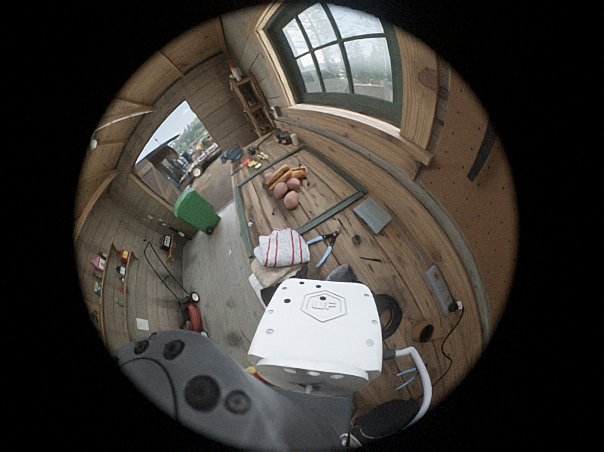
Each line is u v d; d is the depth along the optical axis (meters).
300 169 0.543
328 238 0.436
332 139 0.541
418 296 0.245
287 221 0.518
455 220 0.147
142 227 1.236
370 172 0.403
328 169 0.587
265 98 0.825
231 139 1.391
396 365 0.160
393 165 0.315
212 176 3.332
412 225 0.318
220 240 1.884
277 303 0.098
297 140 0.758
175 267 1.783
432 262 0.260
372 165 0.372
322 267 0.399
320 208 0.499
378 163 0.376
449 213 0.163
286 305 0.095
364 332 0.060
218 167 3.518
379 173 0.360
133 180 0.740
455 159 0.088
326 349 0.052
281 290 0.117
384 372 0.161
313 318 0.080
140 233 1.156
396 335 0.219
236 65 0.546
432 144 0.137
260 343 0.058
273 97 0.723
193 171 3.629
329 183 0.543
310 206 0.518
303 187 0.577
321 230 0.457
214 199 2.553
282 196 0.570
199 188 3.349
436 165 0.149
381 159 0.349
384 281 0.314
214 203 2.470
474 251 0.088
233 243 1.761
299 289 0.117
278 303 0.098
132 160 0.558
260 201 0.628
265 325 0.073
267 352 0.051
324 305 0.094
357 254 0.381
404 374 0.119
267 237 0.445
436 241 0.226
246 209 0.631
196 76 0.411
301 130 0.684
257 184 0.701
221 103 0.916
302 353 0.051
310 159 0.665
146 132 0.503
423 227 0.268
